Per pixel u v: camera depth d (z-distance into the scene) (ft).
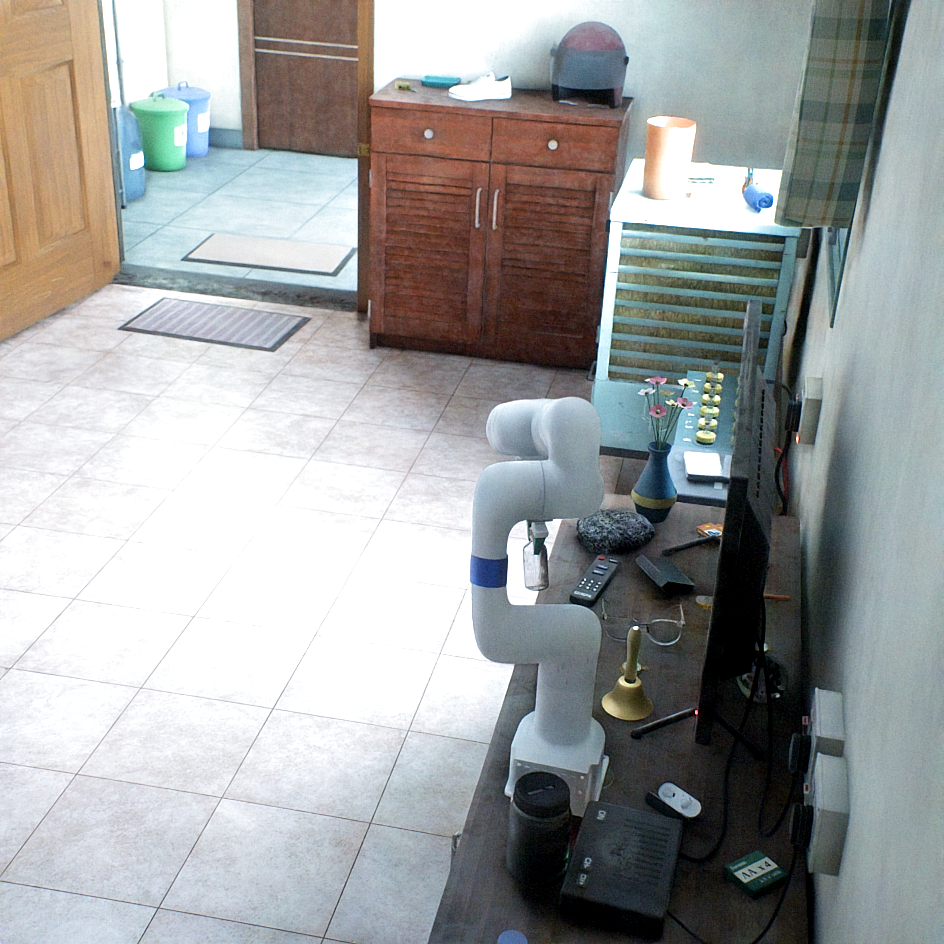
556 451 6.128
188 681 10.323
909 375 5.238
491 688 10.392
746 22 15.216
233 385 15.318
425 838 8.908
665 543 8.765
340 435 14.276
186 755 9.557
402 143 15.271
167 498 12.884
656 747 6.901
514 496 6.066
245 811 9.072
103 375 15.401
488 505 6.071
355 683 10.377
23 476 13.159
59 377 15.294
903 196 6.311
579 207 15.200
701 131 15.786
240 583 11.588
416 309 16.084
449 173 15.304
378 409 14.907
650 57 15.563
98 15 17.463
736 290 12.008
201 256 19.182
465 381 15.708
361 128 16.561
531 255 15.533
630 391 12.543
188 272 18.655
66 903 8.319
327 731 9.848
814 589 7.906
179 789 9.243
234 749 9.632
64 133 16.561
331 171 23.687
